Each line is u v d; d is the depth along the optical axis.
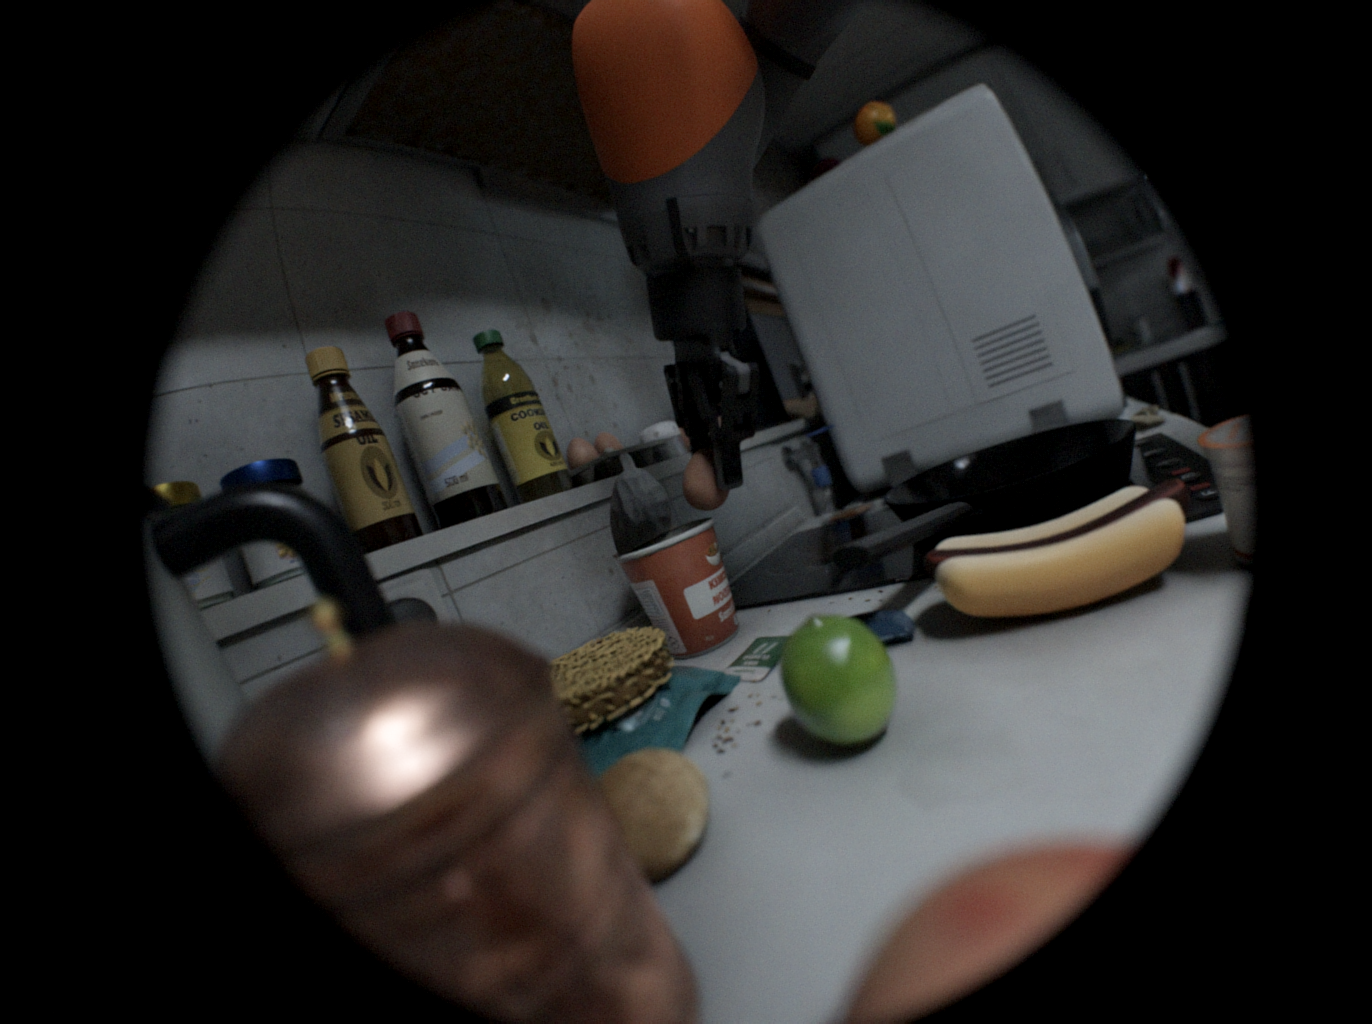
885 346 0.825
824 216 0.818
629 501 0.429
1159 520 0.214
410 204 0.563
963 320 0.748
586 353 0.745
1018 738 0.180
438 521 0.451
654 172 0.303
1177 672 0.167
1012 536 0.284
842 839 0.168
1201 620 0.186
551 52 0.509
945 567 0.266
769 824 0.191
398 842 0.077
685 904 0.163
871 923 0.130
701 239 0.322
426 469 0.440
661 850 0.169
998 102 0.633
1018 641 0.246
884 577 0.413
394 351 0.508
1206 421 1.387
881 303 0.809
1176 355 1.383
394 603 0.316
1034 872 0.056
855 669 0.199
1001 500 0.370
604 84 0.284
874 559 0.269
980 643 0.261
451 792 0.083
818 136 2.074
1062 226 0.649
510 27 0.449
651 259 0.339
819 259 0.844
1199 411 1.394
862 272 0.812
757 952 0.134
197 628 0.151
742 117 0.302
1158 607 0.214
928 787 0.176
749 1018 0.111
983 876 0.060
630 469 0.441
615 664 0.303
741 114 0.301
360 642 0.111
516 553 0.433
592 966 0.093
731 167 0.311
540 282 0.708
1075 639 0.224
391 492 0.393
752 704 0.297
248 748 0.077
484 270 0.632
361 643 0.109
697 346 0.373
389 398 0.492
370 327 0.492
